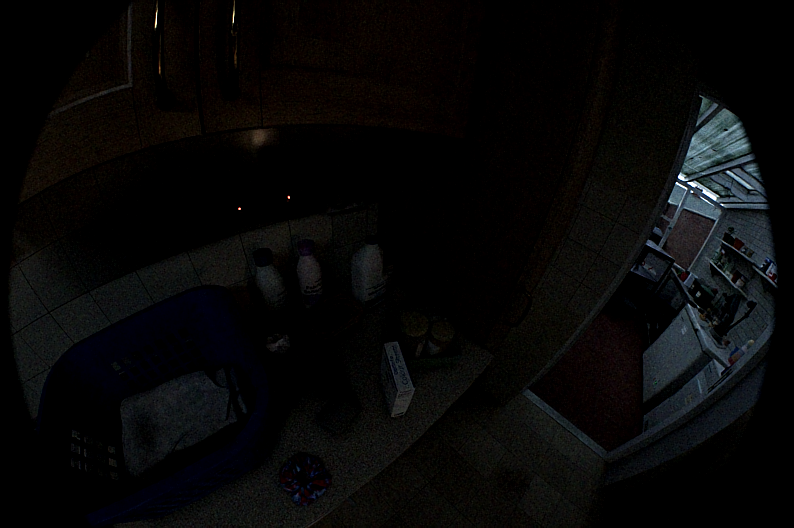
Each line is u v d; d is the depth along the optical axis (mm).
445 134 425
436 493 954
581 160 381
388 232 842
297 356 593
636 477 660
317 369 519
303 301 727
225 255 537
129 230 325
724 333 731
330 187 622
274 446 397
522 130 374
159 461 260
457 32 289
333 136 567
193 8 85
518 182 430
